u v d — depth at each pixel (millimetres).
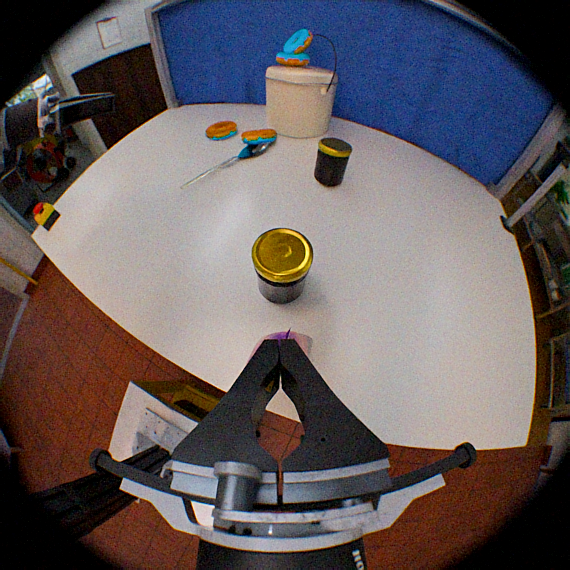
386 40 278
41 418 574
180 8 241
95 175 454
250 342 264
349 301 292
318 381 92
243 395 85
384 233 351
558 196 742
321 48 379
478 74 211
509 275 330
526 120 206
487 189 493
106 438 653
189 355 252
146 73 1090
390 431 211
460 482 548
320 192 390
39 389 665
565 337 608
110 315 267
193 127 545
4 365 629
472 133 396
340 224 354
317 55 408
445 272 321
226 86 588
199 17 291
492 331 269
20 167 83
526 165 303
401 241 345
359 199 387
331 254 325
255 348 187
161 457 310
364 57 364
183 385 707
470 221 396
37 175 1410
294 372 98
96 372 809
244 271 308
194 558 364
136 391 418
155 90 1335
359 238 342
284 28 335
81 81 591
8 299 905
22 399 576
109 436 663
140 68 990
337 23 276
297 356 109
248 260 316
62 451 521
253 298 290
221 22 319
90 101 108
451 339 266
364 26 262
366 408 227
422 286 306
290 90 363
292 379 98
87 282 290
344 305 289
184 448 58
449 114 394
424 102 410
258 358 108
